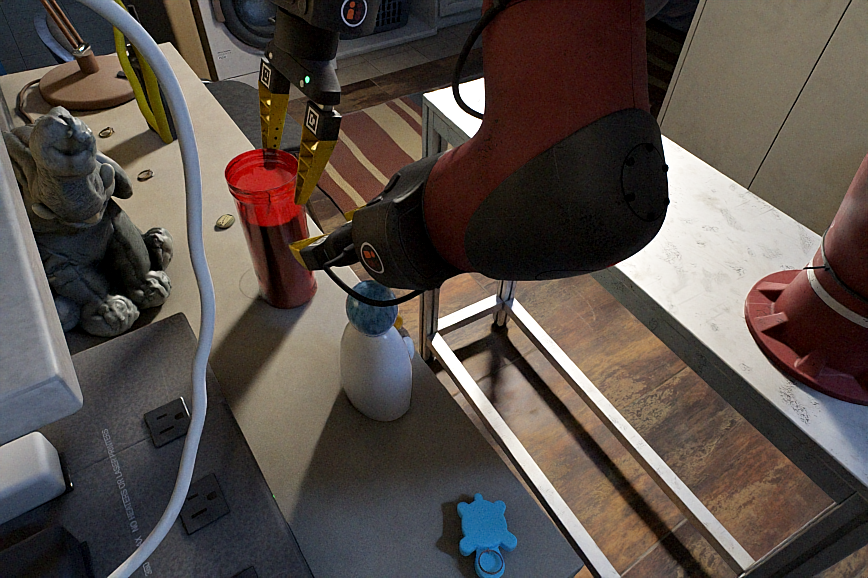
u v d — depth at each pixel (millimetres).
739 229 855
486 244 310
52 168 448
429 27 3278
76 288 592
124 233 618
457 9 3255
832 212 1881
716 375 708
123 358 481
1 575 333
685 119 2194
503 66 286
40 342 107
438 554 483
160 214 773
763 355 694
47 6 892
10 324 110
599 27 268
